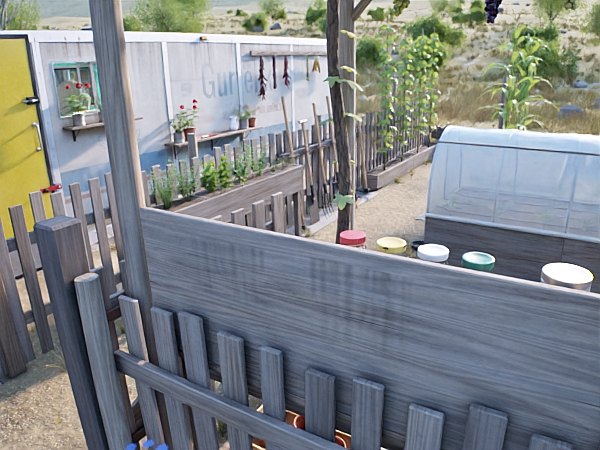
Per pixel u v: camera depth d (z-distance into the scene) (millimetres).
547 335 801
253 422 1189
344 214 2451
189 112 5328
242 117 6135
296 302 1078
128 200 1309
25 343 2575
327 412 1080
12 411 2274
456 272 856
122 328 3037
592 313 751
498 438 868
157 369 1371
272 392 1158
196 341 1255
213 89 5601
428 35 31037
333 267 996
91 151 4337
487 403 900
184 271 1251
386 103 6009
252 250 1101
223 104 5794
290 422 1788
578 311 762
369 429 1029
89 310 1337
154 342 1463
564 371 803
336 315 1030
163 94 4965
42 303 2635
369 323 990
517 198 4246
